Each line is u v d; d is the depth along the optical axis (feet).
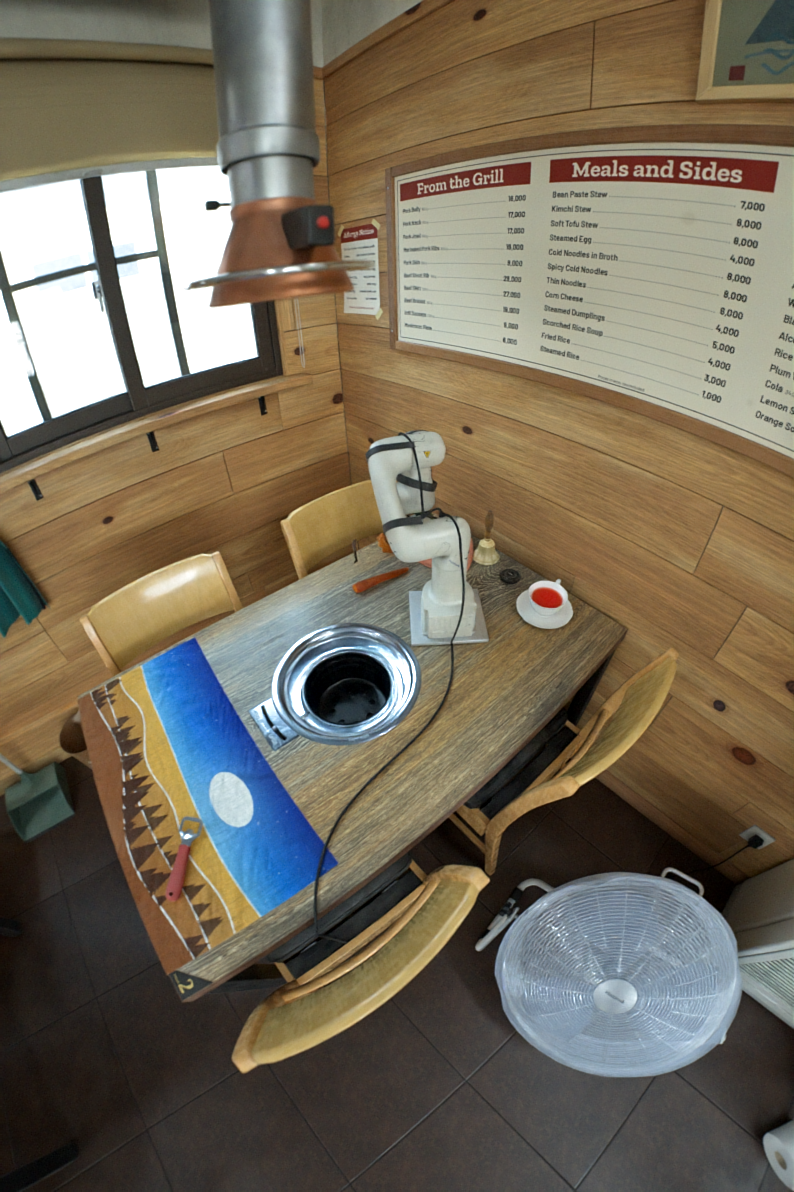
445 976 2.920
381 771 2.419
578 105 1.671
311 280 1.253
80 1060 1.873
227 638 3.279
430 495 3.358
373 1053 2.343
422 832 2.128
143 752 2.419
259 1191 1.372
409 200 2.939
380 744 2.582
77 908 3.006
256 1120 1.795
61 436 3.307
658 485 2.648
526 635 3.304
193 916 1.658
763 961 2.028
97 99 1.805
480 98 2.031
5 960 2.356
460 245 2.848
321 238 1.111
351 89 2.657
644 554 2.965
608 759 2.033
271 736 2.595
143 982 2.582
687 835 3.617
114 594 3.088
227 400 4.023
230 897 1.771
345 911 2.481
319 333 4.541
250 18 0.675
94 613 2.956
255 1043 1.066
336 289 1.328
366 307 4.088
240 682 2.941
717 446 2.206
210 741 2.538
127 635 3.202
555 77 1.636
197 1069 2.054
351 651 3.333
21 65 1.346
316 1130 1.785
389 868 2.737
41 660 3.884
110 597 3.061
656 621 3.105
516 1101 1.972
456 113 2.220
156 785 2.246
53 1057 1.824
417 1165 1.598
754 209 1.366
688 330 1.985
